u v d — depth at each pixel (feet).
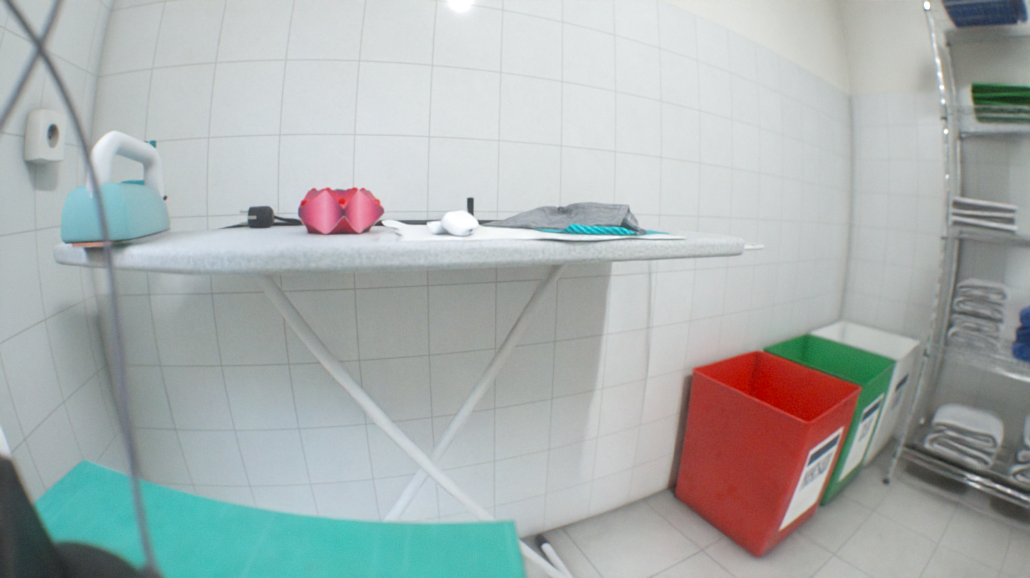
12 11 0.224
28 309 1.156
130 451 0.404
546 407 3.345
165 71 1.960
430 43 2.640
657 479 4.037
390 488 2.911
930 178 3.793
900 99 4.062
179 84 2.021
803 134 4.364
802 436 2.610
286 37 2.265
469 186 2.880
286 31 2.258
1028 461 1.618
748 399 3.153
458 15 2.681
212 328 2.307
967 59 2.881
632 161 3.370
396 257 1.434
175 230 2.144
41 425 1.096
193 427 2.281
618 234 1.922
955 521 2.170
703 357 4.014
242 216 2.323
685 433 3.877
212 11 2.021
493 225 2.310
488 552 0.824
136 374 2.082
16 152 1.012
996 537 1.561
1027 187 2.347
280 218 2.316
